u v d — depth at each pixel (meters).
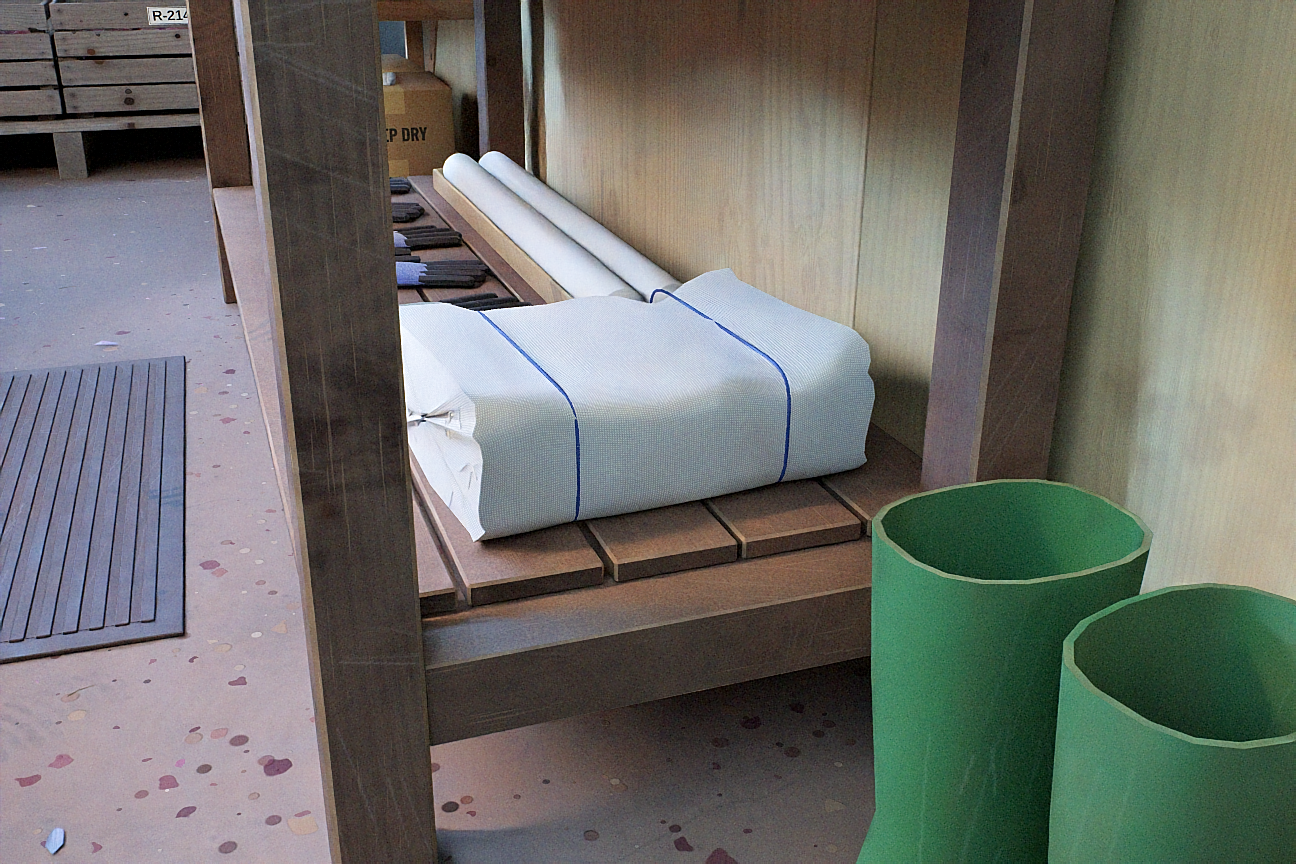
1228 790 0.540
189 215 3.024
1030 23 0.868
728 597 0.993
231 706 1.191
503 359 1.119
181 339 2.177
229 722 1.168
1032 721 0.702
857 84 1.297
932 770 0.719
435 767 1.110
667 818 1.051
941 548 0.773
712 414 1.050
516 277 1.758
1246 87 0.828
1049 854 0.632
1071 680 0.583
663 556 1.018
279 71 0.712
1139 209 0.935
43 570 1.415
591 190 2.193
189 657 1.268
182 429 1.794
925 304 1.228
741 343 1.153
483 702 0.927
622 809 1.061
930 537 0.766
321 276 0.763
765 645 1.000
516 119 2.428
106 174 3.460
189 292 2.436
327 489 0.815
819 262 1.426
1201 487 0.912
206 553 1.469
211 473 1.672
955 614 0.669
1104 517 0.750
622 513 1.066
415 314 1.174
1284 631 0.646
